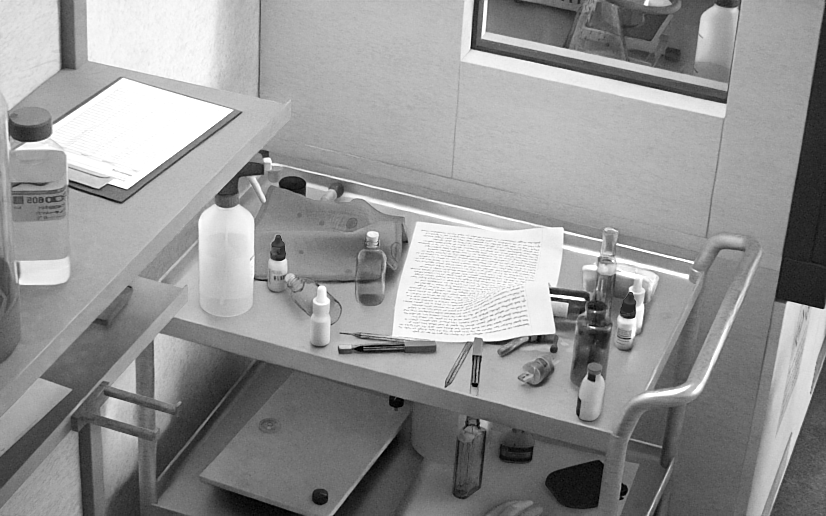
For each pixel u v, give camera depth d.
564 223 2.761
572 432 2.321
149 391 2.541
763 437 2.855
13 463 2.026
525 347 2.483
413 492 2.728
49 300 1.790
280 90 2.827
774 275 2.677
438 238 2.706
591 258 2.683
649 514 2.685
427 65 2.718
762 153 2.594
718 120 2.595
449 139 2.763
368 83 2.767
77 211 1.931
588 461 2.812
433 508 2.700
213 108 2.130
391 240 2.620
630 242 2.737
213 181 1.995
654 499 2.708
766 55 2.524
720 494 2.890
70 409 2.114
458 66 2.700
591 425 2.347
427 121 2.762
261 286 2.575
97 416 2.103
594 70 2.674
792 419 3.354
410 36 2.705
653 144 2.648
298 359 2.419
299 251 2.620
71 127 2.075
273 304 2.539
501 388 2.404
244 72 2.777
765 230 2.649
